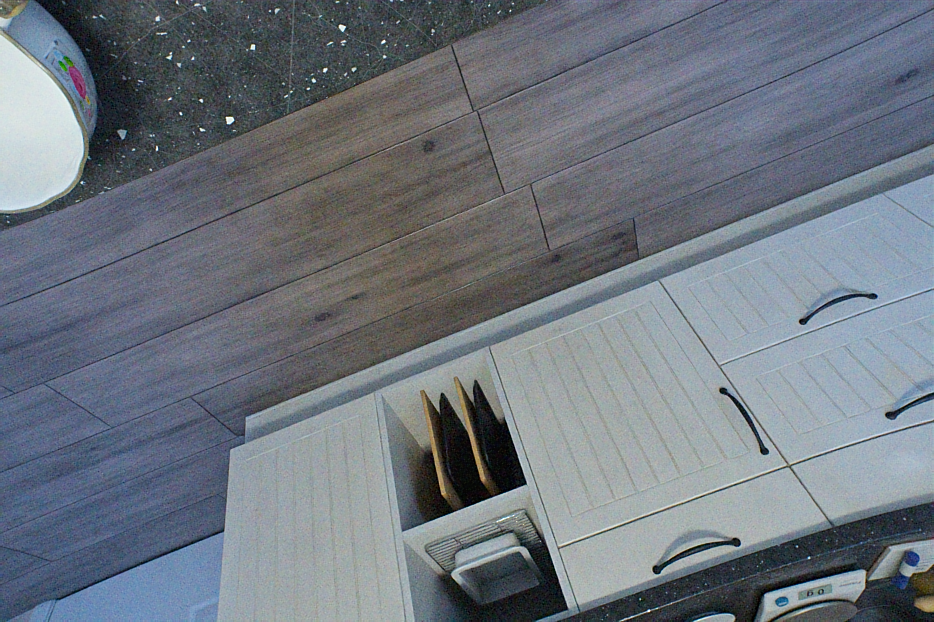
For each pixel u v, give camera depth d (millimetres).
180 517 2174
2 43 280
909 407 1208
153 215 1349
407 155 1383
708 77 1420
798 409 1289
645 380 1445
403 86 1271
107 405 1717
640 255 1778
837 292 1440
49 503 1953
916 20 1453
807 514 1158
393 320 1736
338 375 1846
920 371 1269
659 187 1615
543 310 1782
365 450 1570
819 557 1097
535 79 1326
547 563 1665
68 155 285
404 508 1484
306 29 306
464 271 1666
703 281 1580
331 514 1483
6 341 1498
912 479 1150
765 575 1109
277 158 1319
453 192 1479
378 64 326
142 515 2113
